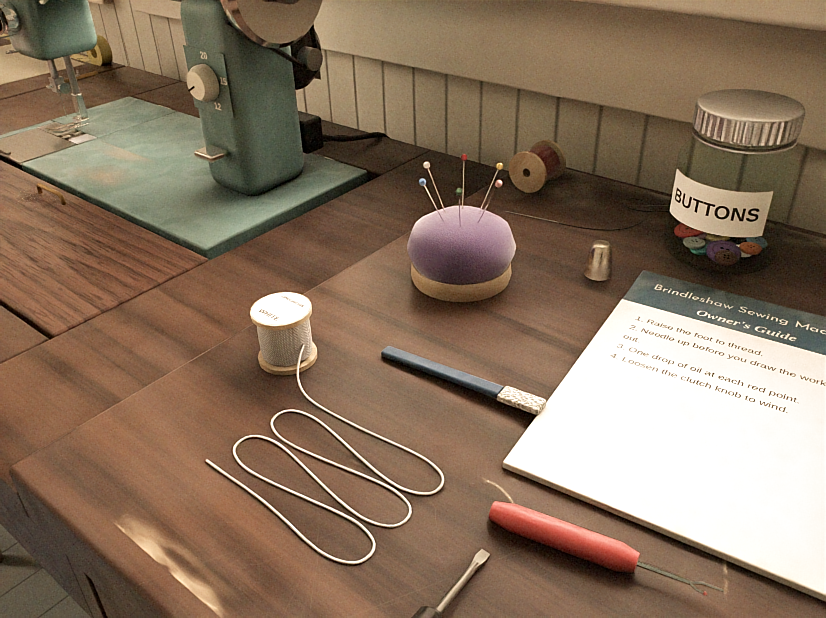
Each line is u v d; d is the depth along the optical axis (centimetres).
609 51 60.4
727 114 44.0
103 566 31.7
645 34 57.9
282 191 64.6
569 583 29.4
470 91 73.0
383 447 36.1
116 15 106.7
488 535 31.5
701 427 36.0
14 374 44.7
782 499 32.2
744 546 30.2
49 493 34.2
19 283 53.6
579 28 61.2
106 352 46.3
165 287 52.6
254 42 54.9
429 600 29.0
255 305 40.8
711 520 31.3
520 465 34.3
